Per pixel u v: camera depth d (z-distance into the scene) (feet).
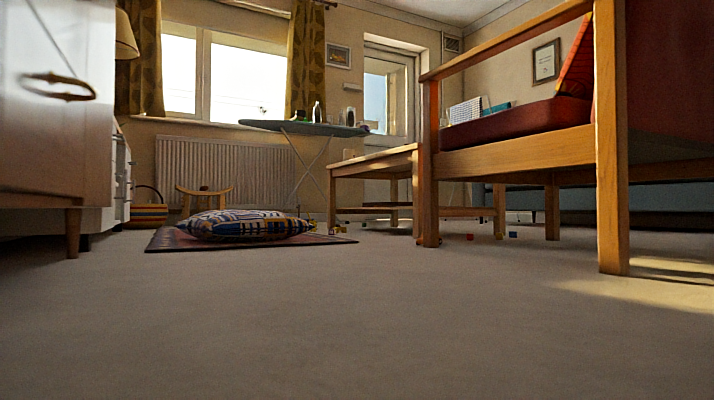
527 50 12.993
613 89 2.596
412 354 1.176
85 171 2.433
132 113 9.846
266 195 11.462
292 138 12.223
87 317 1.570
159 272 2.674
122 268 2.850
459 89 15.623
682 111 3.076
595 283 2.300
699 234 6.752
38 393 0.925
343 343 1.271
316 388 0.953
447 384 0.976
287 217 5.042
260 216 4.841
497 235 5.567
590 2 2.753
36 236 6.064
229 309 1.697
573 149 2.871
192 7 11.097
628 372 1.049
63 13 1.825
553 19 3.002
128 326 1.451
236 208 11.032
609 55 2.622
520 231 7.577
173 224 10.506
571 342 1.284
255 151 11.350
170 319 1.543
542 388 0.955
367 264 3.071
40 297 1.921
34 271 2.709
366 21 13.627
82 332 1.380
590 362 1.117
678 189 6.840
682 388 0.956
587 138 2.778
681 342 1.285
